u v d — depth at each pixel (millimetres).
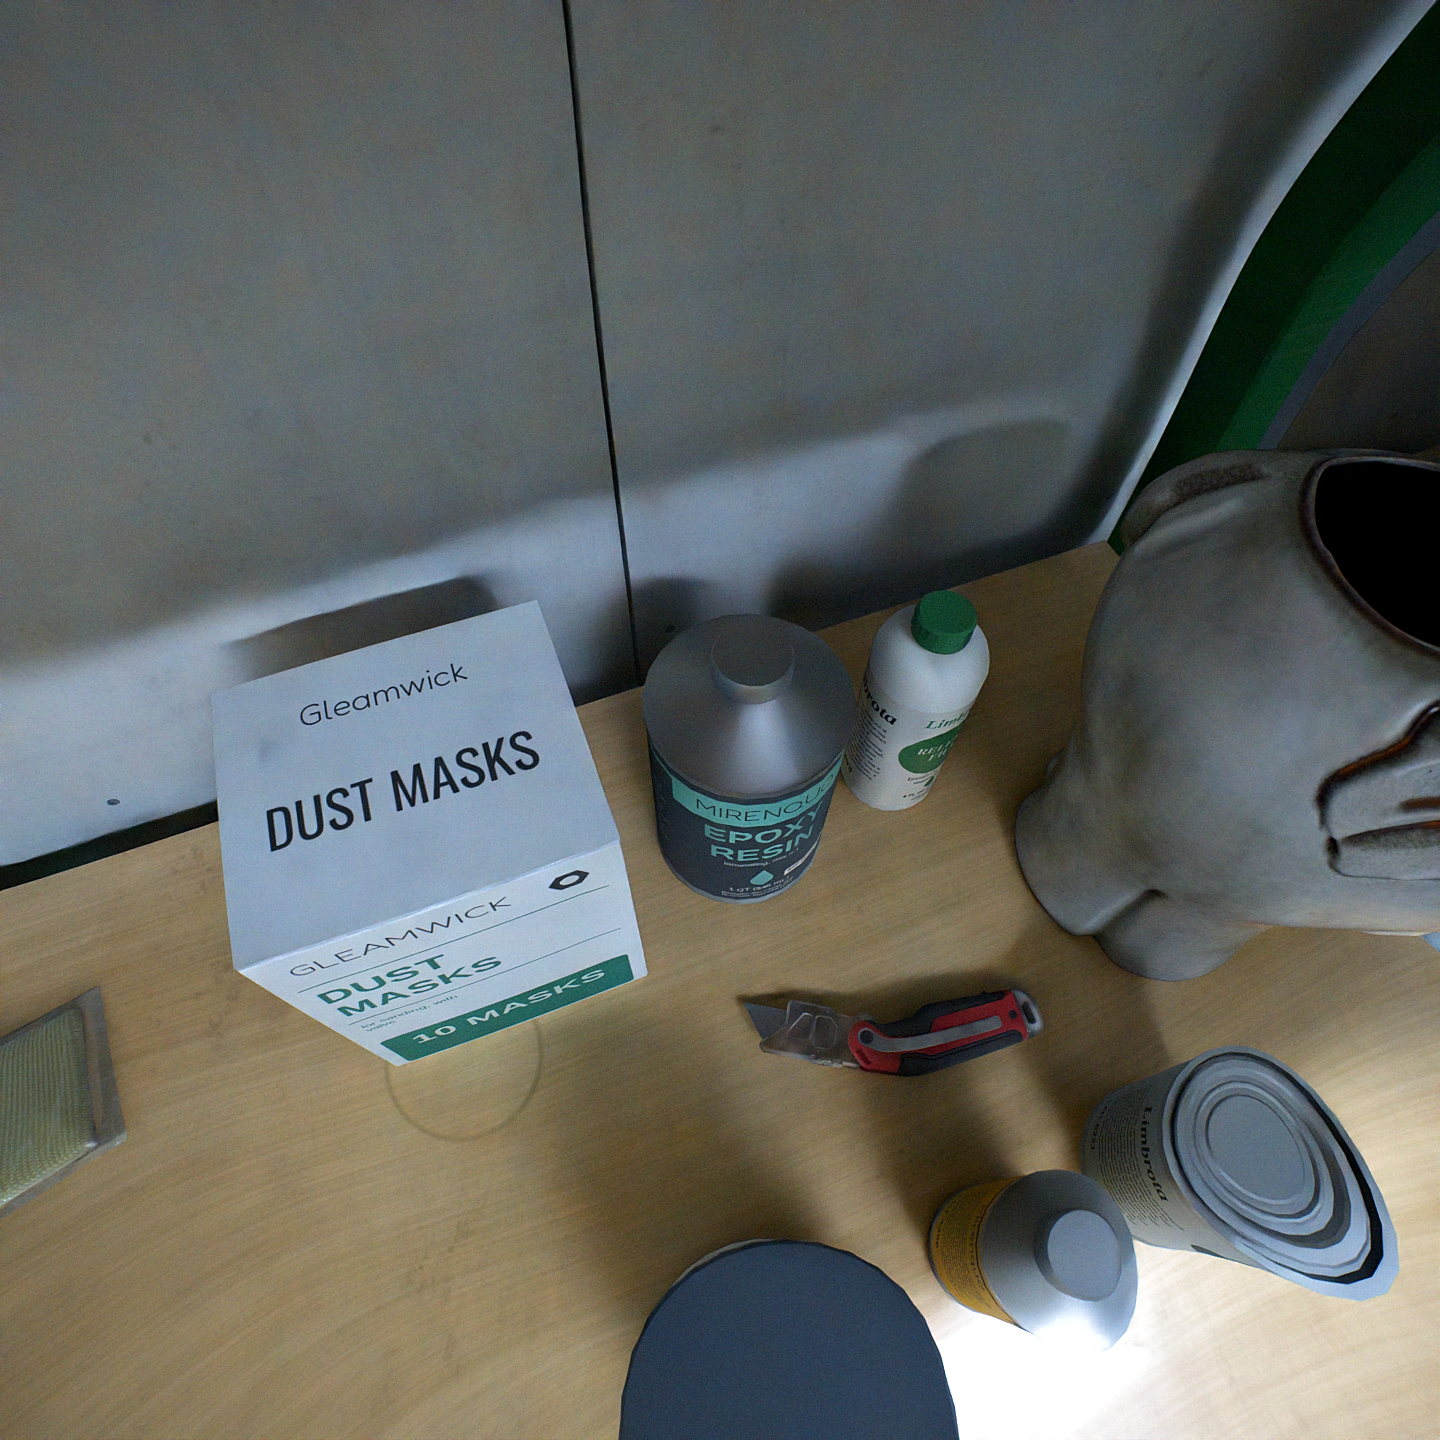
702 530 543
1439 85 393
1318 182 425
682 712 387
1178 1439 364
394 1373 363
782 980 475
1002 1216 321
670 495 508
